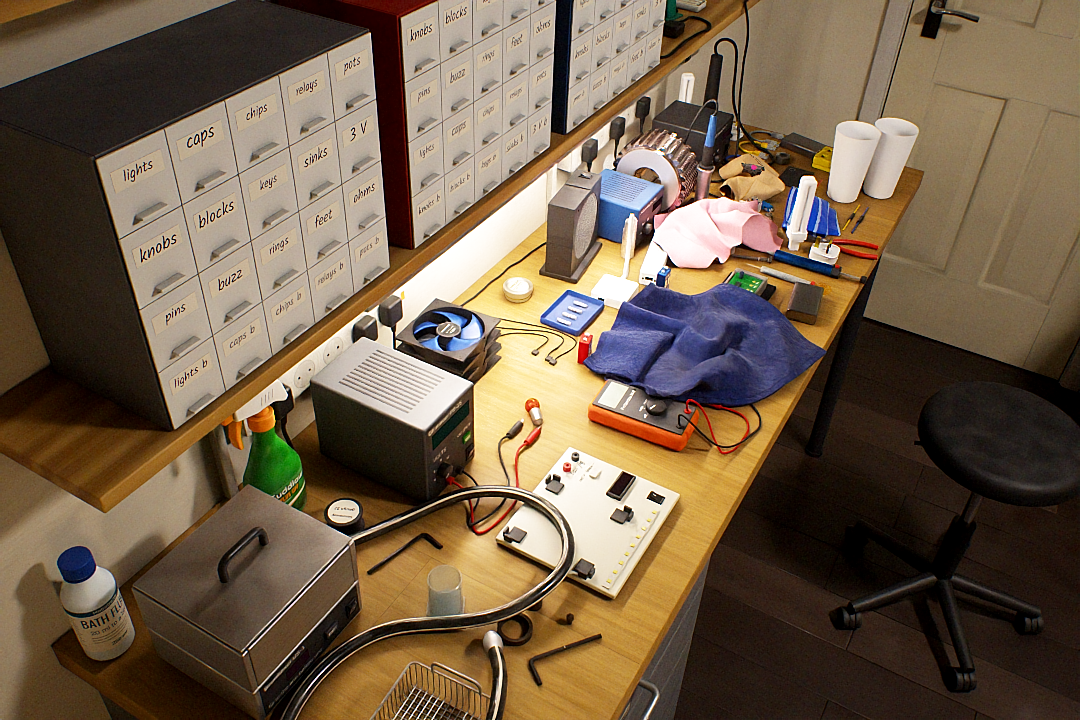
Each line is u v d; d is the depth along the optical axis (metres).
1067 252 2.684
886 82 2.665
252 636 0.953
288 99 0.869
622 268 1.749
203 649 0.986
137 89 0.808
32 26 0.820
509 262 1.751
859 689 2.048
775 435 1.432
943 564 2.121
